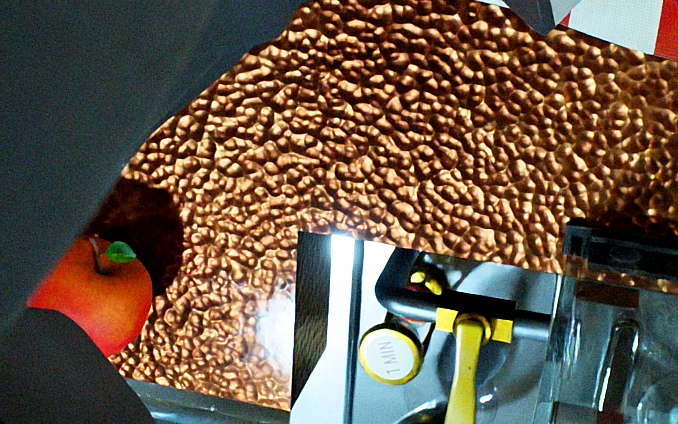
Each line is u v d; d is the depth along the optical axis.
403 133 0.534
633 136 0.506
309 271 0.601
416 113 0.529
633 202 0.516
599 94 0.503
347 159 0.547
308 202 0.560
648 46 0.489
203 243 0.585
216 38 0.064
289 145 0.552
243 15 0.064
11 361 0.132
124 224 0.594
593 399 0.562
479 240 0.543
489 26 0.506
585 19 0.492
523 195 0.529
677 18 0.482
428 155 0.535
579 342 0.562
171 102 0.085
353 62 0.529
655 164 0.507
